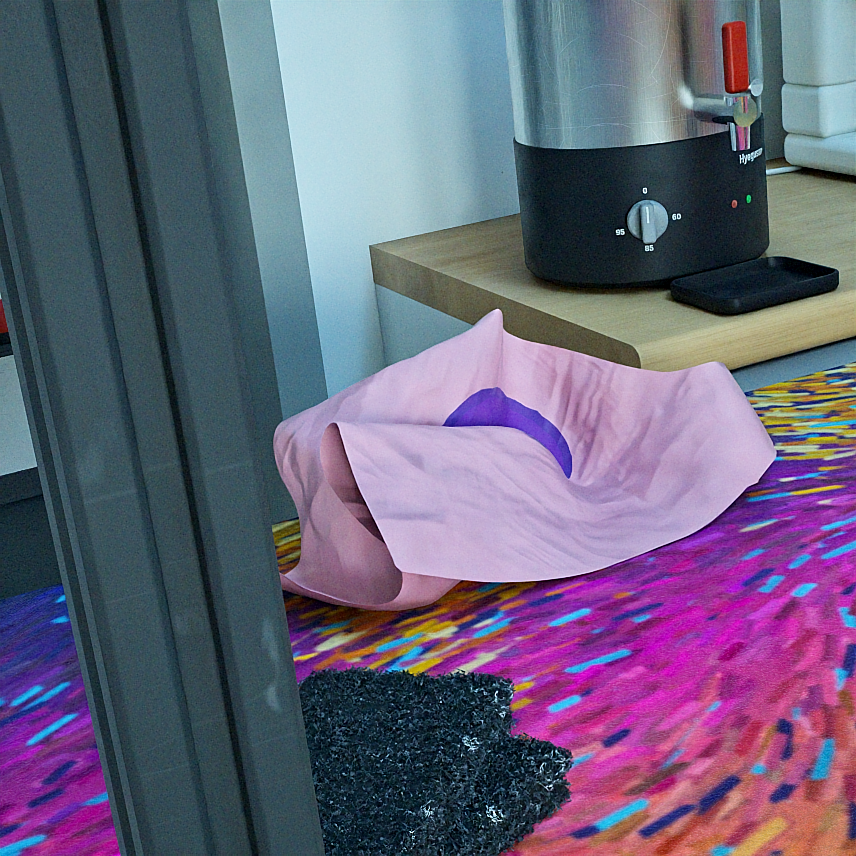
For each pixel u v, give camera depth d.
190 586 0.166
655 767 0.644
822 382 1.078
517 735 0.639
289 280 1.502
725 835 0.594
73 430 0.151
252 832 0.174
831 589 0.779
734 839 0.591
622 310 1.204
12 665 0.807
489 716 0.624
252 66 1.434
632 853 0.590
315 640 0.793
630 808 0.618
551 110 1.227
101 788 0.681
